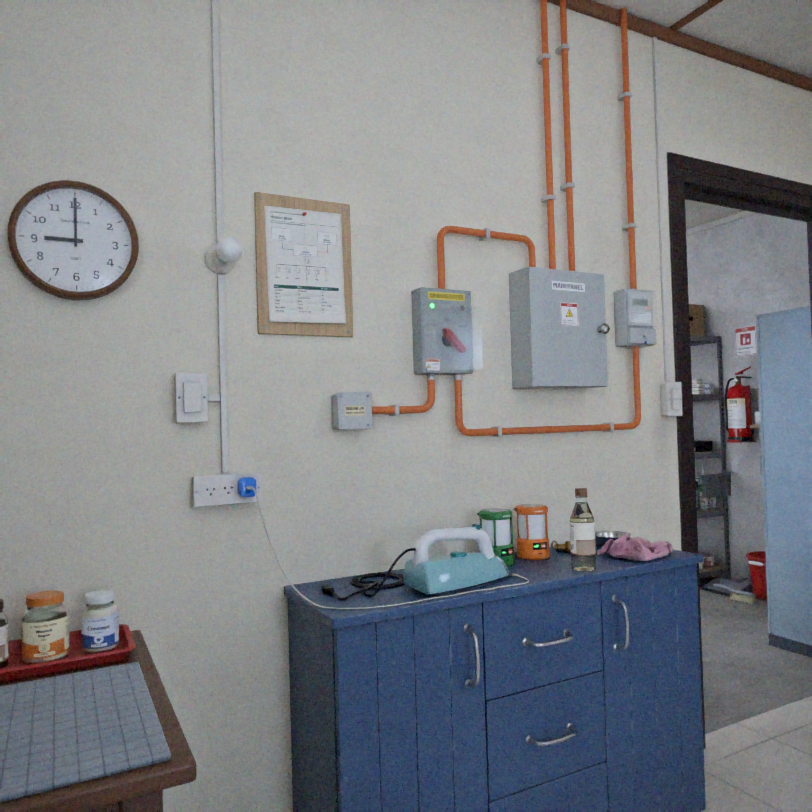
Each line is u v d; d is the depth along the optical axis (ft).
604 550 6.284
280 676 5.488
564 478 6.954
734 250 15.334
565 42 6.982
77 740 3.154
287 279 5.589
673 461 7.718
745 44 8.233
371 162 6.028
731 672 10.076
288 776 5.492
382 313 6.031
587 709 5.587
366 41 6.044
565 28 6.987
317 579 5.663
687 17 7.593
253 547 5.419
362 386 5.916
